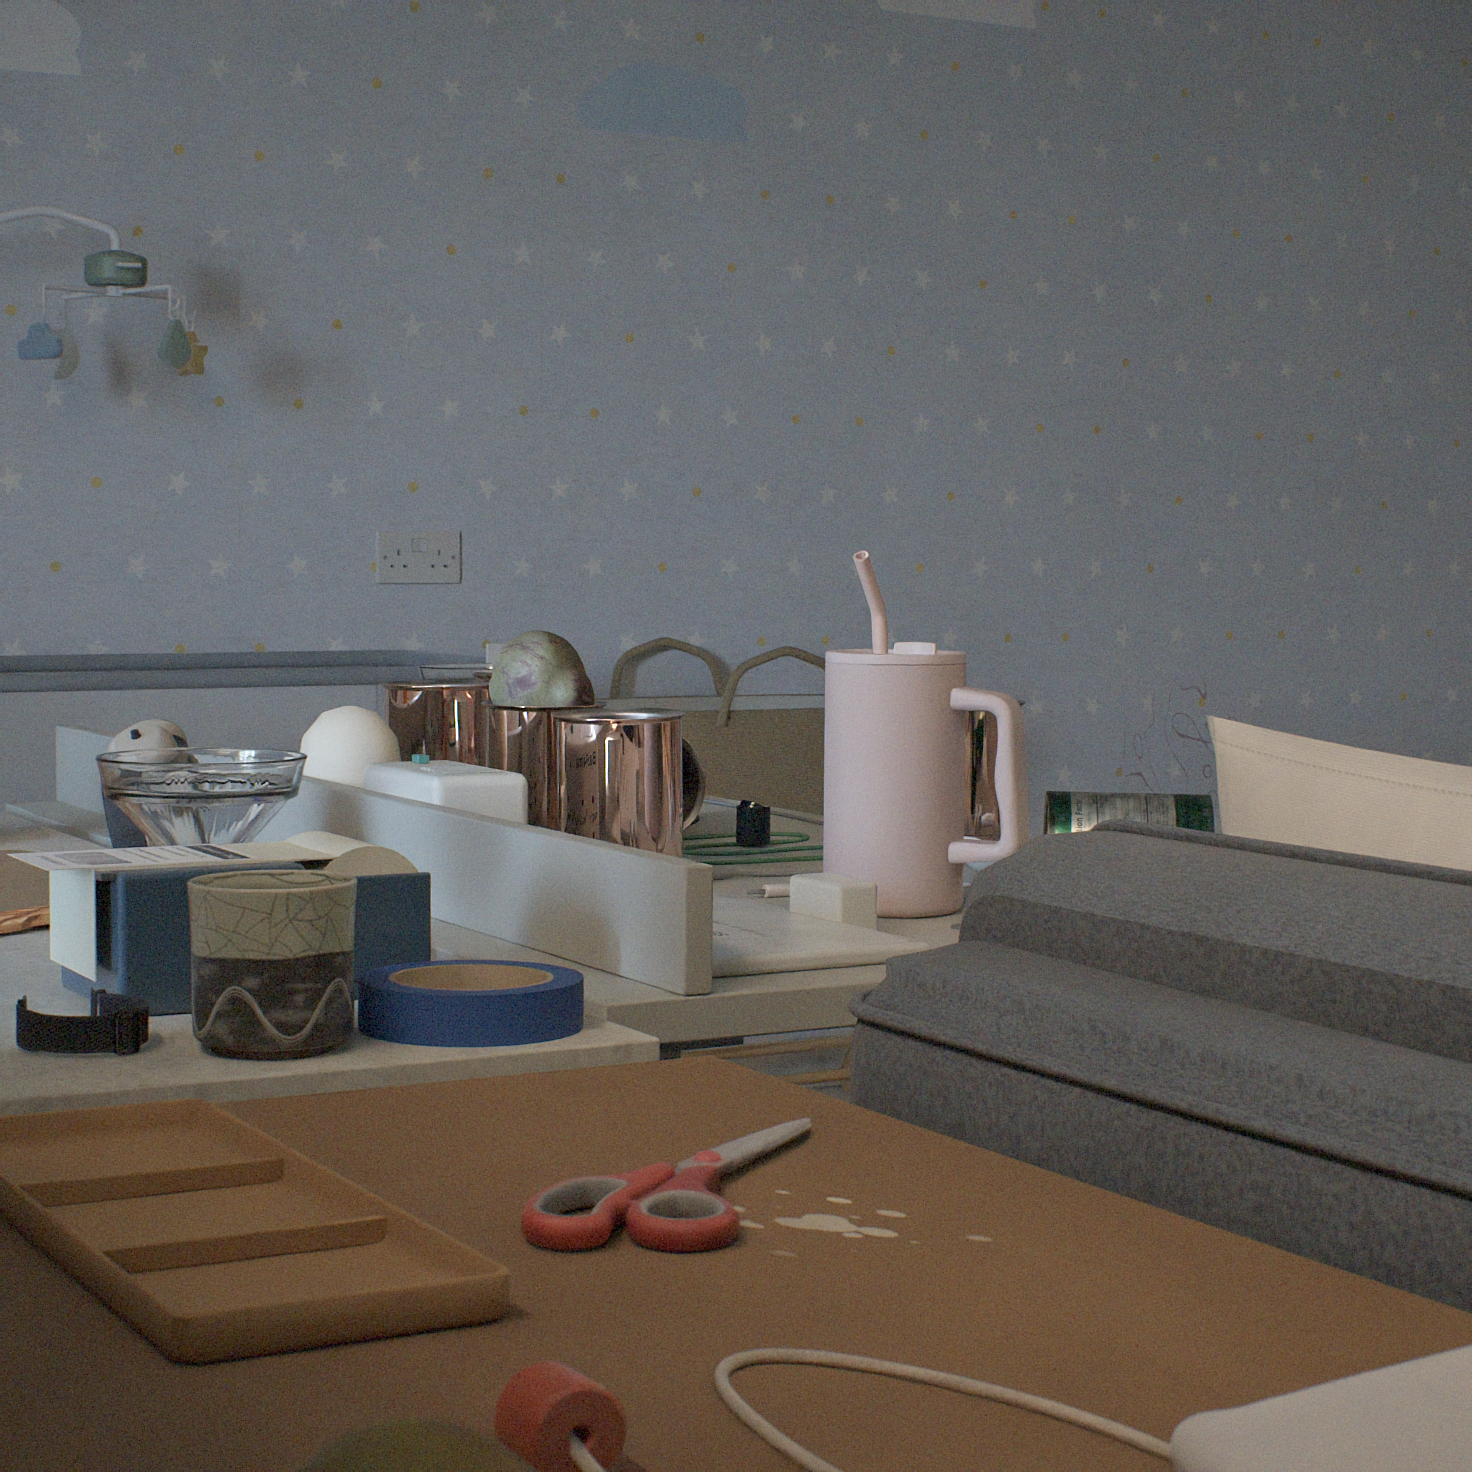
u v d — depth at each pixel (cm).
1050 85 505.0
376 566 445.3
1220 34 523.9
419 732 226.8
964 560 502.4
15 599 416.6
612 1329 84.1
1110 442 517.1
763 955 153.5
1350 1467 62.0
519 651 202.8
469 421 452.0
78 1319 84.5
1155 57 516.6
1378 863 111.5
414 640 449.7
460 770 181.9
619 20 460.6
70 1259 88.8
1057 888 119.5
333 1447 55.2
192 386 428.2
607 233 462.2
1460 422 561.2
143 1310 82.0
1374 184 545.6
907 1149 109.5
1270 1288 89.2
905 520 495.5
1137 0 513.6
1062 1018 110.4
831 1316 85.7
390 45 440.7
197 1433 73.8
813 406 484.4
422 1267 89.8
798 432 483.2
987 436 503.2
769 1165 106.5
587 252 460.6
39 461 417.1
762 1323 84.9
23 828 226.2
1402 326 551.6
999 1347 82.5
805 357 482.9
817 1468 70.7
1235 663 535.6
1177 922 111.9
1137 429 520.1
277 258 433.7
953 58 494.1
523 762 201.2
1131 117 514.7
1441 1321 85.4
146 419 424.9
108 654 420.6
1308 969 104.8
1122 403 517.9
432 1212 98.6
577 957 156.7
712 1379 79.2
